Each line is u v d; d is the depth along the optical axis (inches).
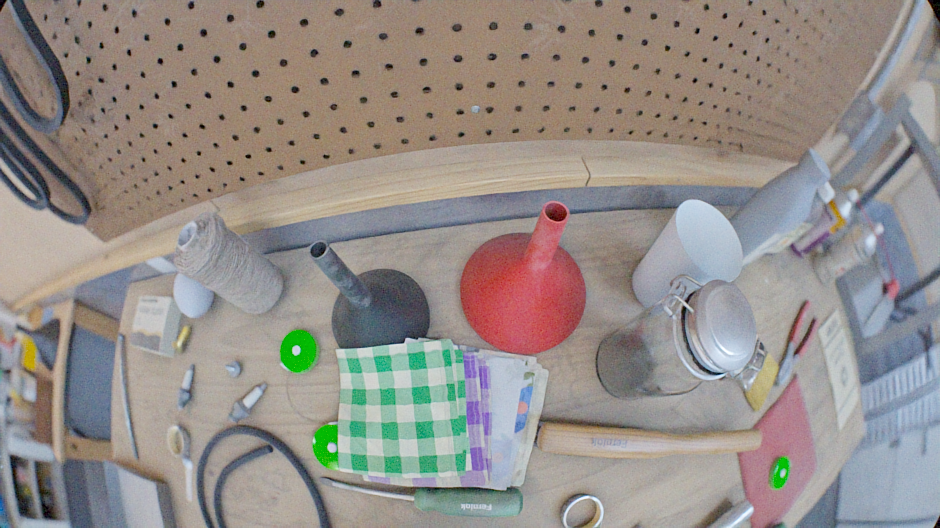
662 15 5.62
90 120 3.86
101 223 8.26
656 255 10.48
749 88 7.39
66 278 10.41
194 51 4.57
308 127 8.44
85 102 3.20
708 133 10.11
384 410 10.25
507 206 13.85
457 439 9.82
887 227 19.22
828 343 10.27
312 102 7.64
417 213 13.44
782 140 9.79
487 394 10.73
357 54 6.60
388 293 11.00
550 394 11.09
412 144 10.07
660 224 14.55
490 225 14.50
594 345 11.88
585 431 9.14
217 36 4.57
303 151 9.29
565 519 8.38
